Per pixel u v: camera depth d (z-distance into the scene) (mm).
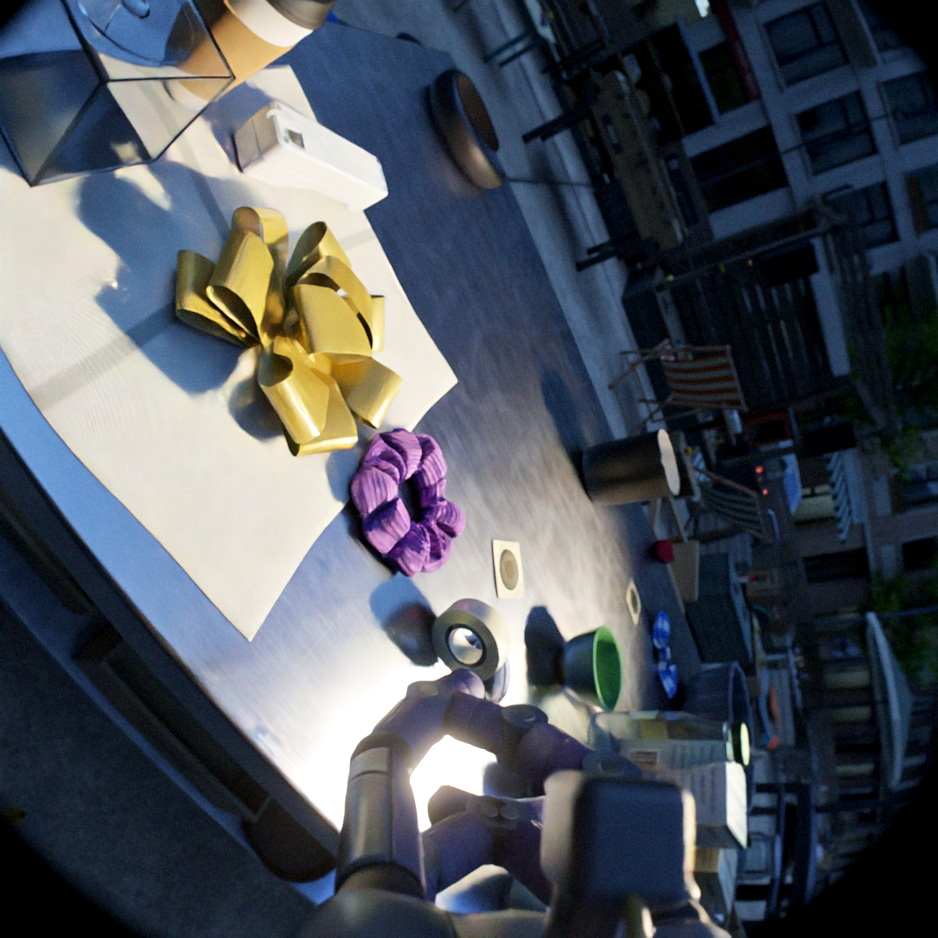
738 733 474
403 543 351
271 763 249
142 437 236
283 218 313
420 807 322
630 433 4629
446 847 176
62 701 847
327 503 323
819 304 6024
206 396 271
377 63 520
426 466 388
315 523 311
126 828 861
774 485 7741
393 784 146
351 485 334
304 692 276
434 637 373
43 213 217
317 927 95
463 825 187
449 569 414
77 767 830
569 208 4939
